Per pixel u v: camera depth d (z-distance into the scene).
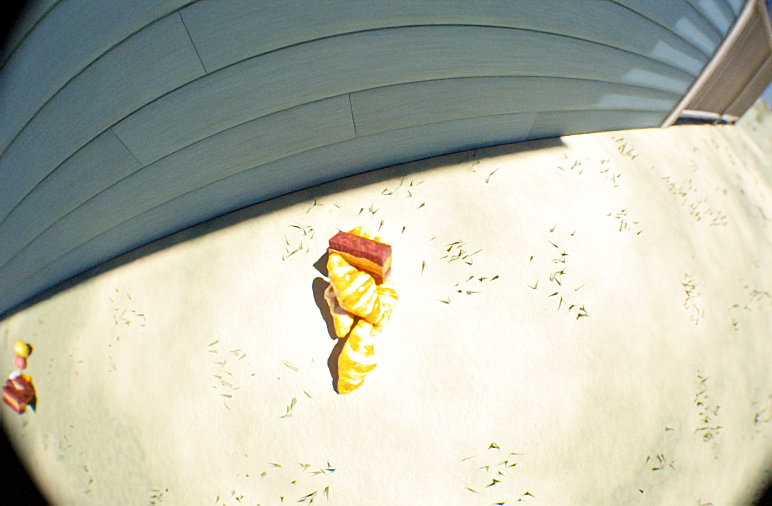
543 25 0.396
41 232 0.290
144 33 0.196
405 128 0.590
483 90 0.542
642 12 0.350
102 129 0.260
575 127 0.763
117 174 0.348
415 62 0.434
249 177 0.547
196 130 0.381
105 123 0.256
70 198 0.304
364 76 0.431
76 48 0.133
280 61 0.350
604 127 0.806
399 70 0.441
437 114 0.572
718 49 0.432
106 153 0.301
